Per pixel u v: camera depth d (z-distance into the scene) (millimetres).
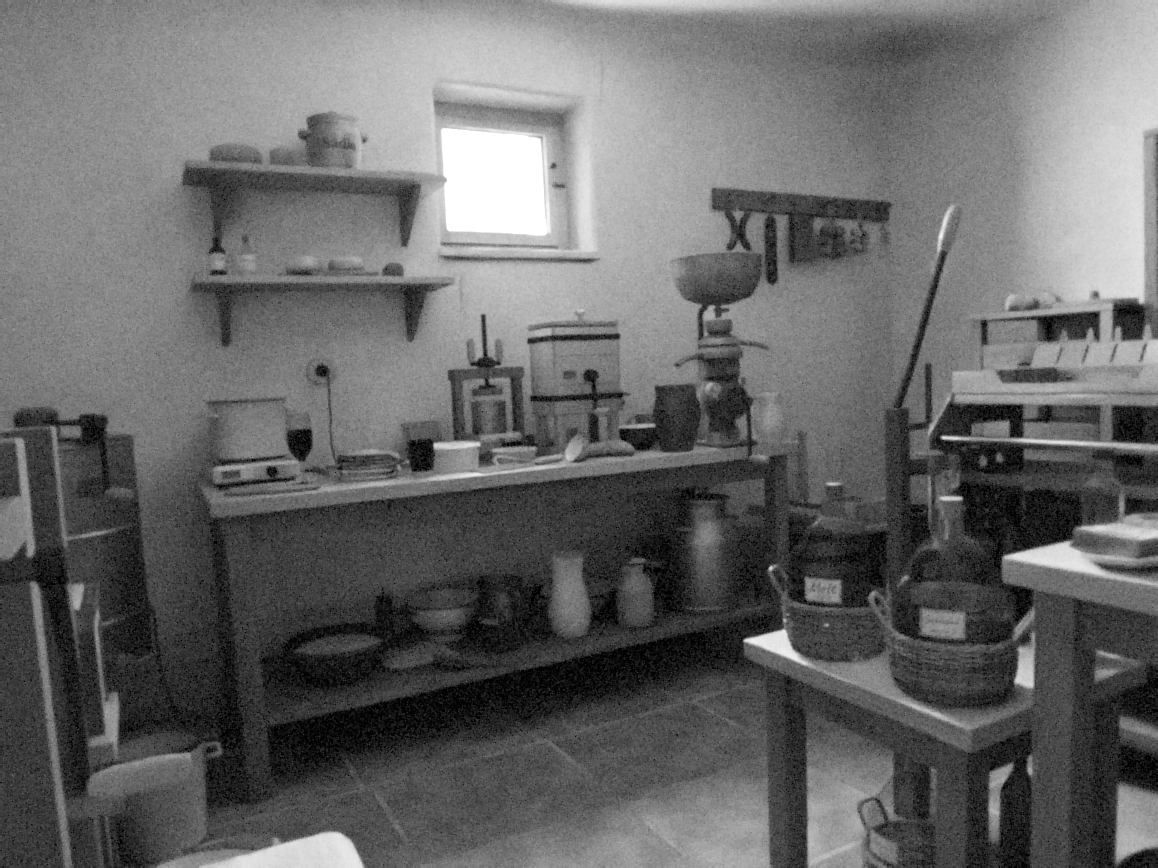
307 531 2196
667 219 3328
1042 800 1205
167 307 2506
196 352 2551
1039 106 3236
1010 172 3370
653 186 3289
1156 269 2599
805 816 1747
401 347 2851
